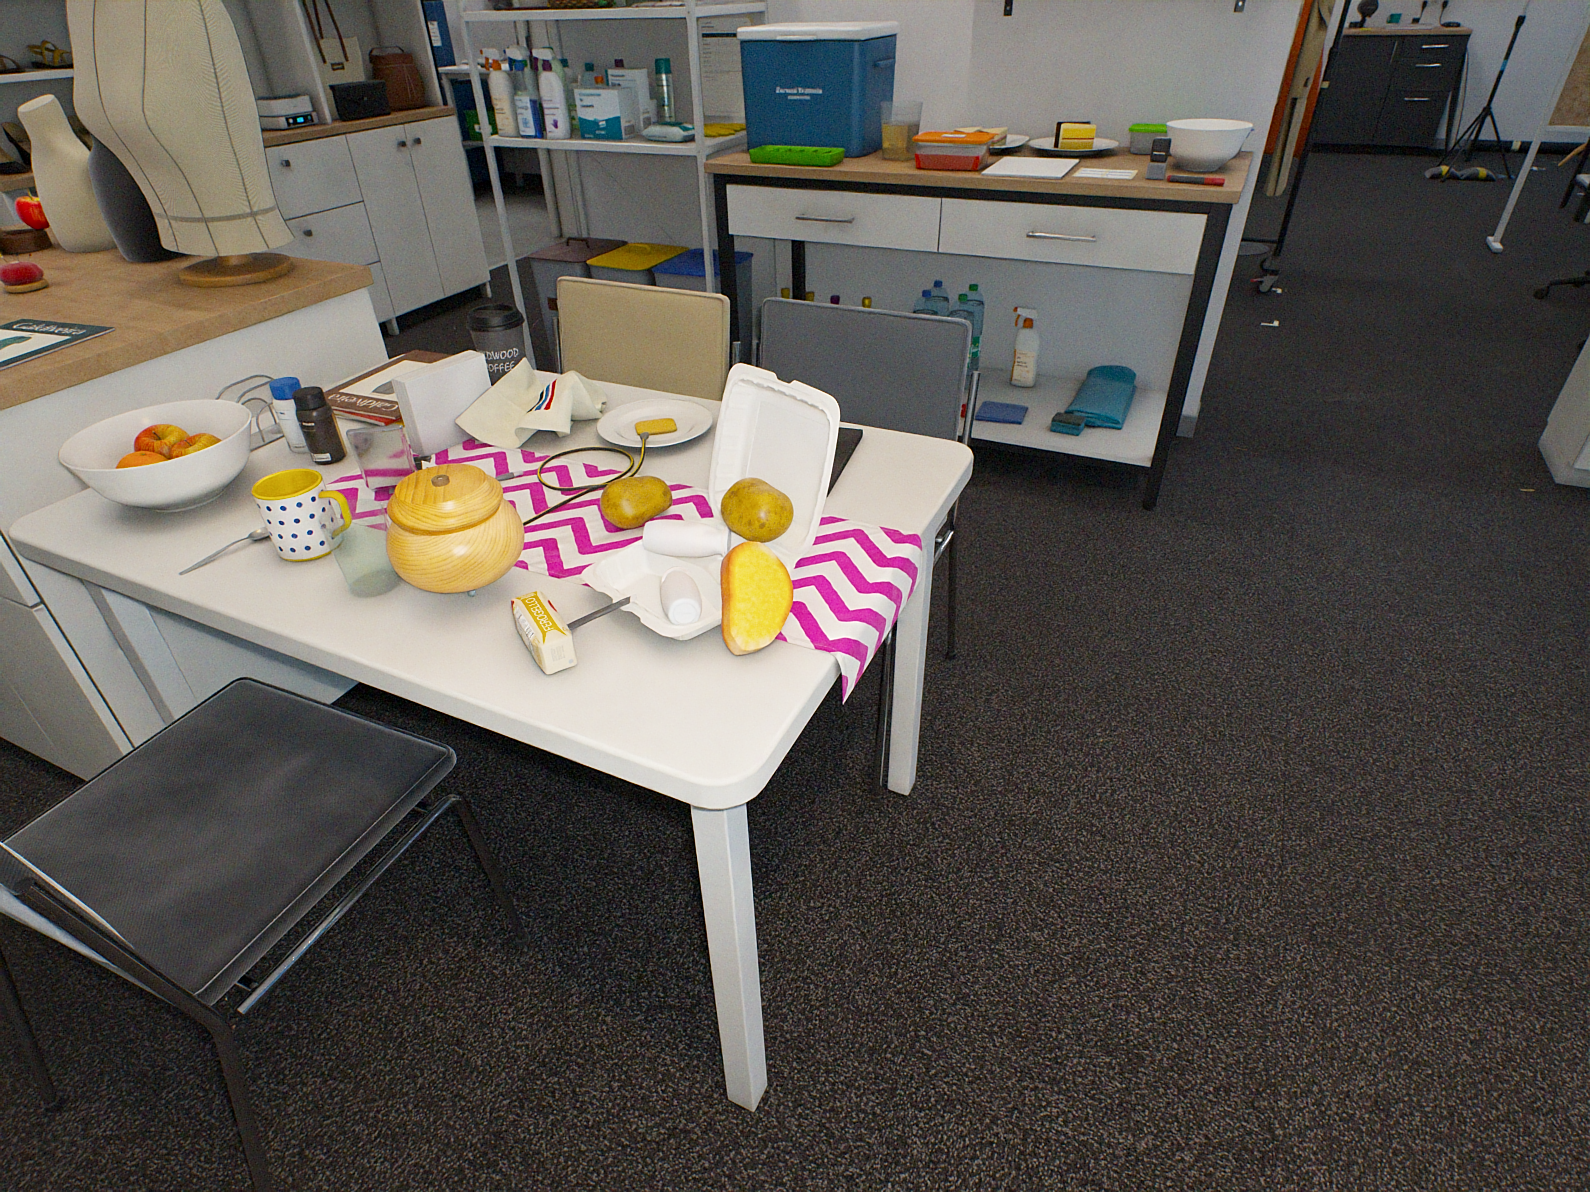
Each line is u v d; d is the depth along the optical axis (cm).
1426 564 238.9
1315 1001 139.0
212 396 154.9
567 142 298.9
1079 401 287.6
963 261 310.9
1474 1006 137.7
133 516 126.1
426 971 147.5
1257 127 254.5
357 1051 136.6
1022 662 209.6
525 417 139.6
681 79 320.9
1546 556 240.5
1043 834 167.5
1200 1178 119.1
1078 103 270.8
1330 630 216.4
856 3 283.1
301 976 147.4
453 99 653.1
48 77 286.3
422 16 402.9
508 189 729.6
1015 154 264.2
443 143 420.7
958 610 227.5
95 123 150.9
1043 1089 129.2
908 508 121.9
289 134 353.4
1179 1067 131.3
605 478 131.7
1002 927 151.4
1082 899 155.5
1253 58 246.8
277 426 150.3
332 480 133.8
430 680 94.1
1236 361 366.0
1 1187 122.2
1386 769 178.6
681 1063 133.8
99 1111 130.3
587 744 86.1
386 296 411.8
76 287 168.5
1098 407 283.8
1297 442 302.2
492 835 170.9
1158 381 303.3
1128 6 253.0
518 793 179.7
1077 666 207.8
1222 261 276.1
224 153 153.4
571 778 182.7
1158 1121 125.2
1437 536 250.4
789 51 257.7
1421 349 371.5
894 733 167.1
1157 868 160.4
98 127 151.3
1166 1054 132.9
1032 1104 127.5
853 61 251.7
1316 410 323.5
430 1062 134.9
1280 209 592.6
